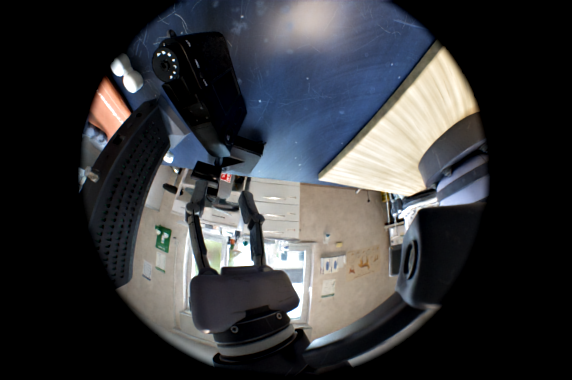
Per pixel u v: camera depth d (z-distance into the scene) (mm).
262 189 1258
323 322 909
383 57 57
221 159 152
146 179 94
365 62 68
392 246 849
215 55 55
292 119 144
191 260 1174
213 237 1421
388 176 217
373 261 1445
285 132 164
